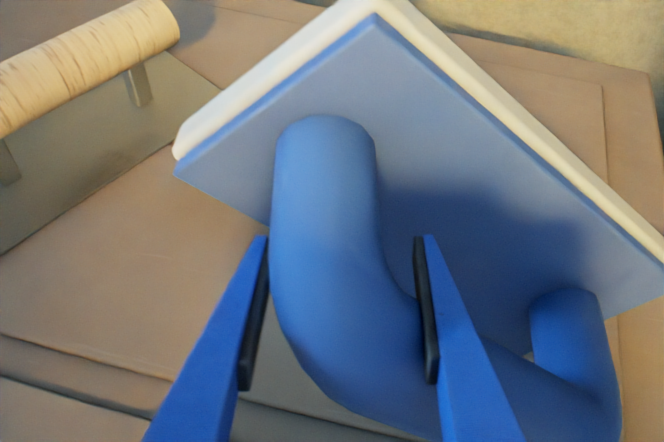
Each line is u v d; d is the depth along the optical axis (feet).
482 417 0.285
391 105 0.410
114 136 0.875
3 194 0.777
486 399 0.295
